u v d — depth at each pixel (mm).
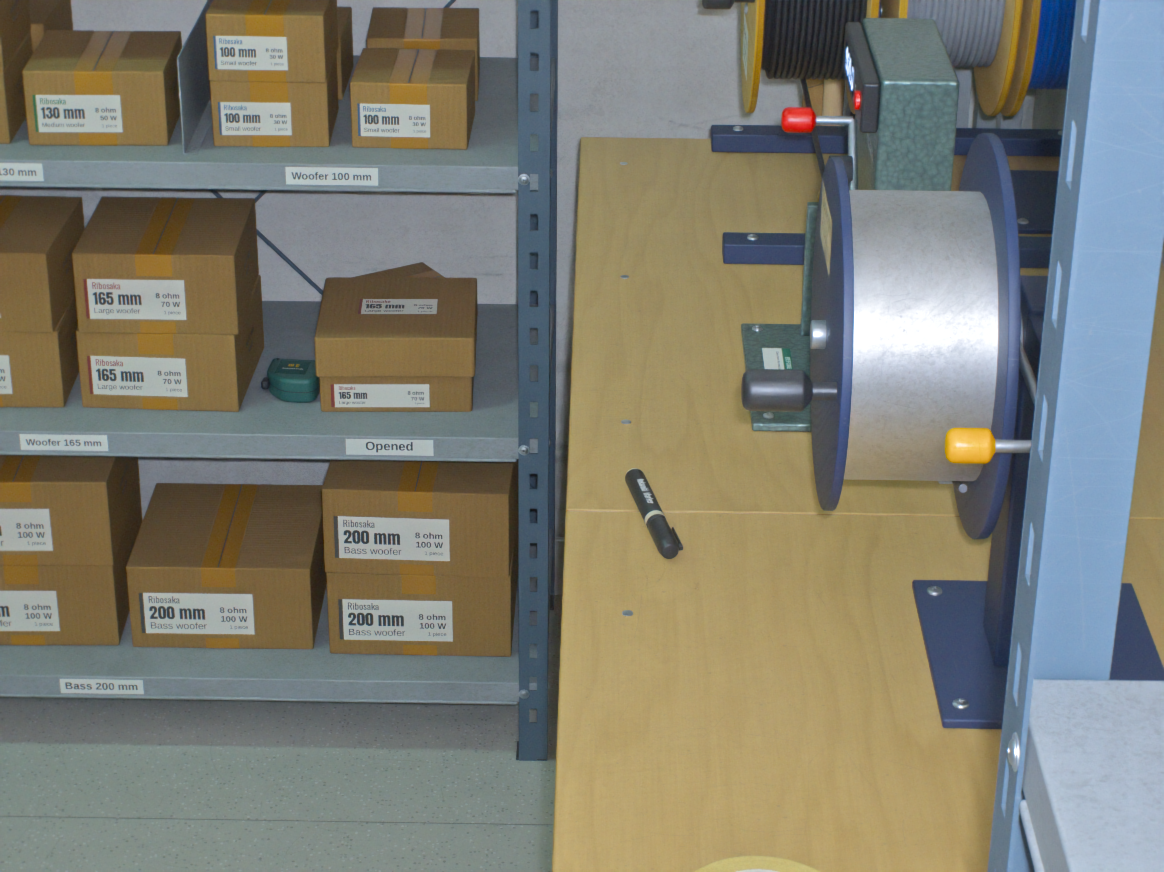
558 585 3672
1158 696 903
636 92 3342
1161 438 2139
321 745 3313
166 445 3085
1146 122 819
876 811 1631
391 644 3286
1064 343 816
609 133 3368
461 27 3137
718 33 3303
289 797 3203
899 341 1598
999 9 2457
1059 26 2444
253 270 3215
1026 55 2433
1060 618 904
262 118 2951
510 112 3092
